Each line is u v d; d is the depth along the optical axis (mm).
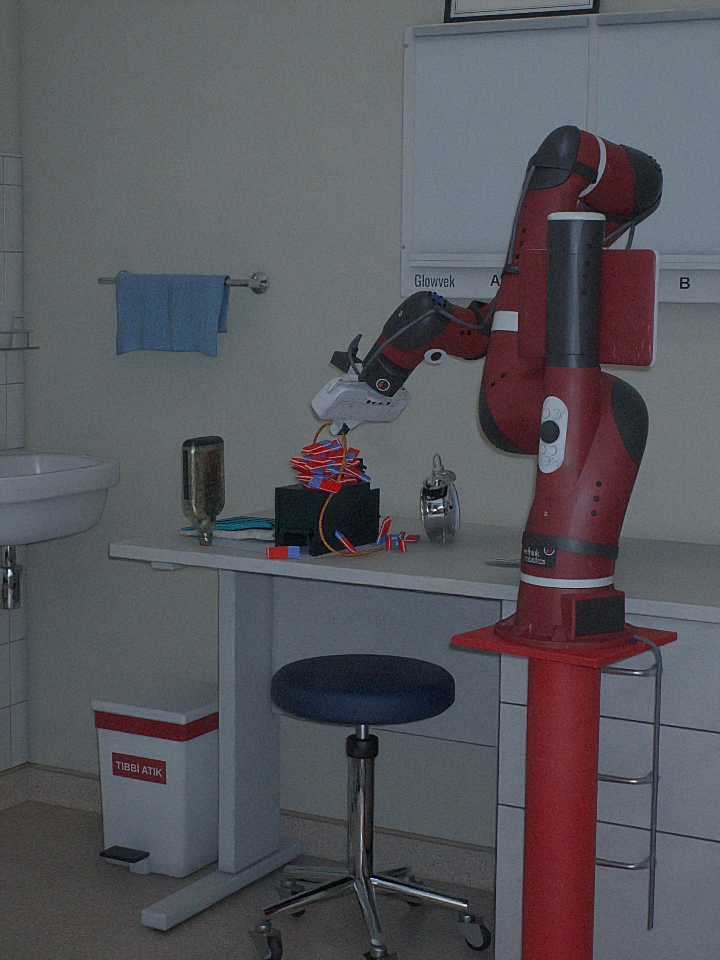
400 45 3472
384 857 3674
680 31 3133
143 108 3784
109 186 3848
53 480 3502
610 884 2797
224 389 3755
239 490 3762
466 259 3365
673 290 3189
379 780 3665
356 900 3233
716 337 3220
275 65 3615
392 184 3511
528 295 2568
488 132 3332
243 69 3653
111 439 3915
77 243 3906
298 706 3084
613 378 2545
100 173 3857
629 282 2426
